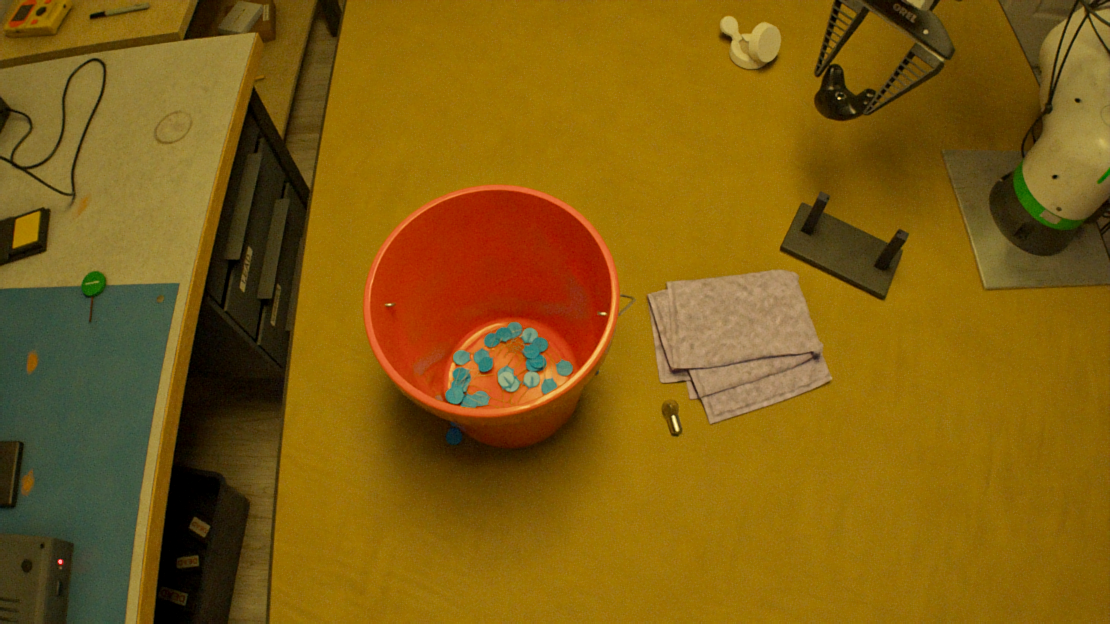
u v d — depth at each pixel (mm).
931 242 1079
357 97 1210
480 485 934
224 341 1258
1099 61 908
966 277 1053
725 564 887
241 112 1115
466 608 868
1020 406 965
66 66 1155
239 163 1224
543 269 906
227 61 1138
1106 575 857
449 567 890
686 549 896
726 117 1181
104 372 903
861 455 942
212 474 1546
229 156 1077
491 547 900
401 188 1129
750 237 1084
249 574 1641
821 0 1304
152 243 990
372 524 912
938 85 1216
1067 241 1040
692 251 1075
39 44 1257
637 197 1116
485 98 1203
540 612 866
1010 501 908
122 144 1070
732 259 1069
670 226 1094
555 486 932
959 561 878
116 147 1068
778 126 1173
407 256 808
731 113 1185
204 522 1645
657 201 1112
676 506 919
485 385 986
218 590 1533
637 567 888
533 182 1129
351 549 898
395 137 1171
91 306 941
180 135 1073
